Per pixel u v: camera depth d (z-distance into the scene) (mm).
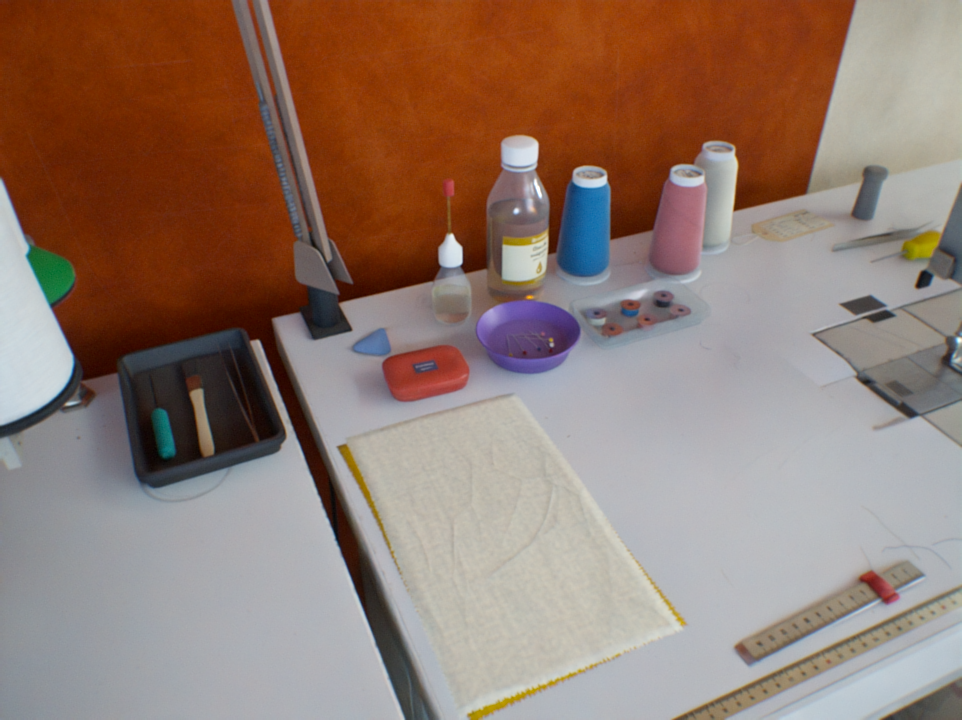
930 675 520
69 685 502
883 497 624
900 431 684
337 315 806
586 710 487
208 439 665
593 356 771
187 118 818
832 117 1183
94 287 876
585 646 520
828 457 659
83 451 670
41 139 774
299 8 803
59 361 466
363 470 649
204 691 498
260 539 594
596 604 546
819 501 621
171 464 653
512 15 897
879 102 1205
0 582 565
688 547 586
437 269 1048
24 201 799
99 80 766
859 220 989
